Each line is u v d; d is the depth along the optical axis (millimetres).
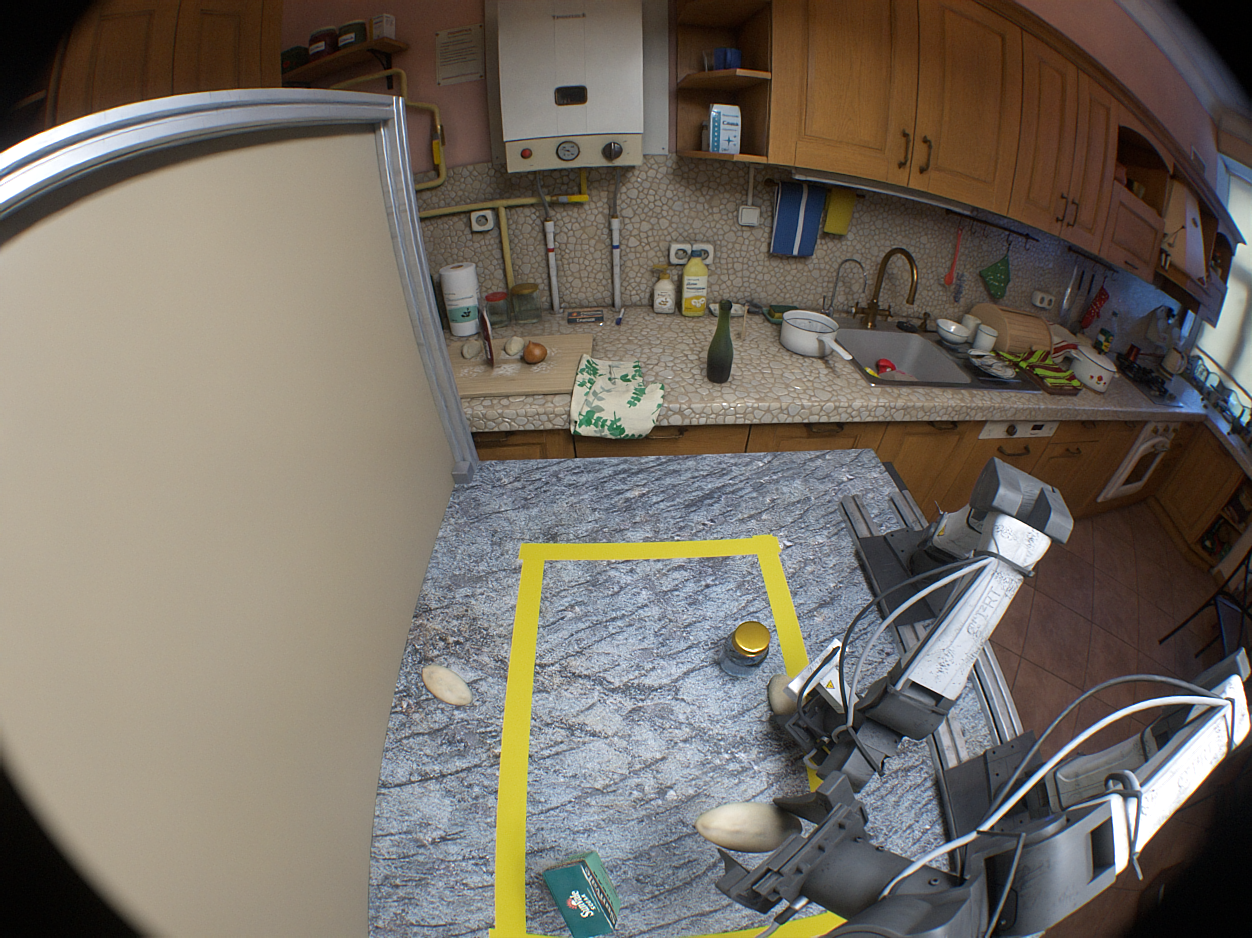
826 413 1009
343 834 301
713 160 1128
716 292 1431
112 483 162
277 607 345
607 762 489
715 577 740
